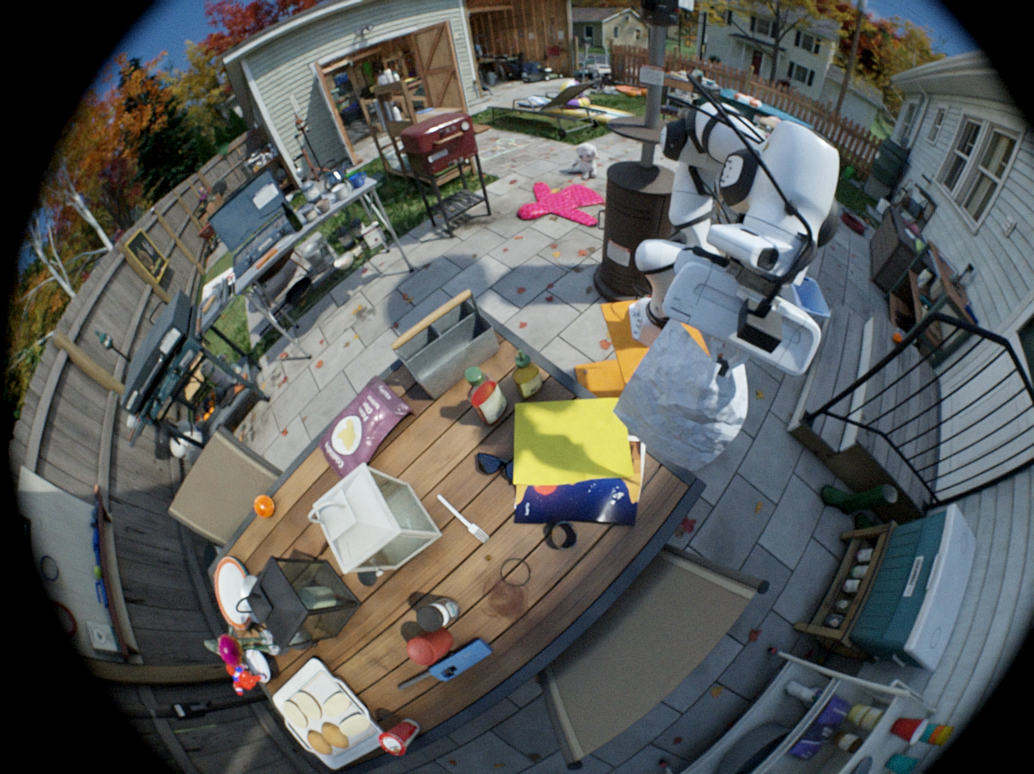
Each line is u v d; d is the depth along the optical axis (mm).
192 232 3217
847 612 716
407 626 550
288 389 1780
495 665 506
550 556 631
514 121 3964
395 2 2308
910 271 1410
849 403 1259
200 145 3705
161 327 873
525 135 3521
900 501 874
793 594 998
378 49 4960
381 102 2093
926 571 385
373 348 1873
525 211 2358
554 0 4158
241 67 1532
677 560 616
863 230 2306
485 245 2269
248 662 379
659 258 745
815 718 347
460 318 922
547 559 628
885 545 701
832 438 1186
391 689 456
